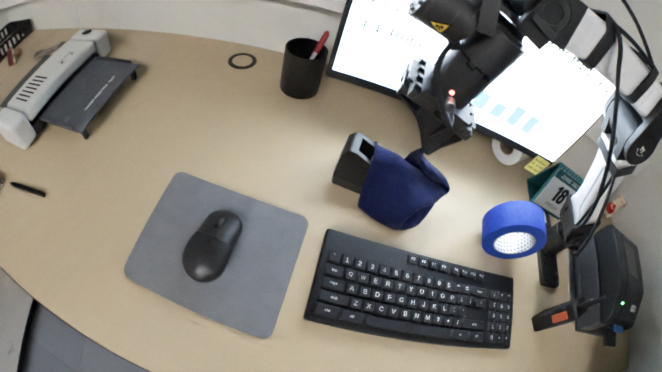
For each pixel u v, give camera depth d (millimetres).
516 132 468
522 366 358
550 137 448
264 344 328
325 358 334
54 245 308
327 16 558
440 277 411
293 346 335
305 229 423
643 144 190
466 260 455
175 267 350
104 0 533
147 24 612
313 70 513
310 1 492
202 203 409
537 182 597
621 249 370
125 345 277
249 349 321
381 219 442
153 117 476
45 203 334
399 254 418
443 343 359
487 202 538
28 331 636
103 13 571
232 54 616
